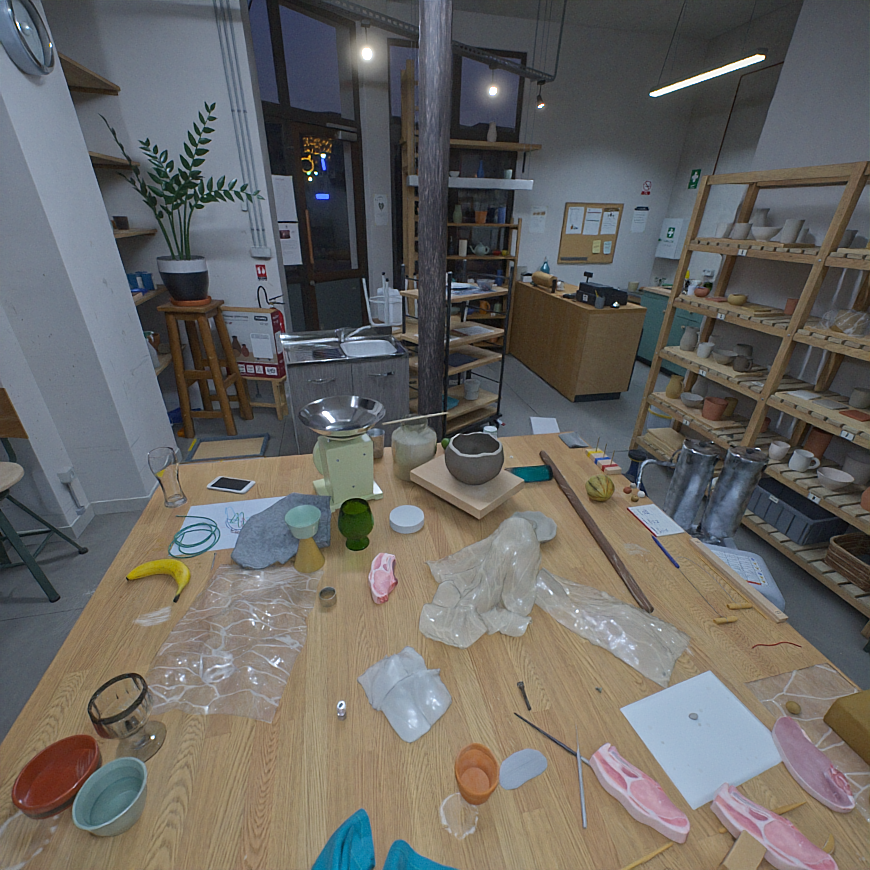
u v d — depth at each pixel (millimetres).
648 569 1240
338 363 2757
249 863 674
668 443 3167
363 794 753
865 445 1945
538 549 1126
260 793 751
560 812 738
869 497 2001
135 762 725
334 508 1431
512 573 1100
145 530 1337
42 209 1951
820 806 759
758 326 2379
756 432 2462
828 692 936
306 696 898
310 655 979
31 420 2199
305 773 778
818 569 2181
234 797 746
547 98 4830
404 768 788
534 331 5040
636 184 5464
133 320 2692
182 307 3086
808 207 2464
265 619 1061
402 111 4529
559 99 4860
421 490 1559
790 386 2461
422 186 2351
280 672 942
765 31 4324
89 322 2216
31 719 852
